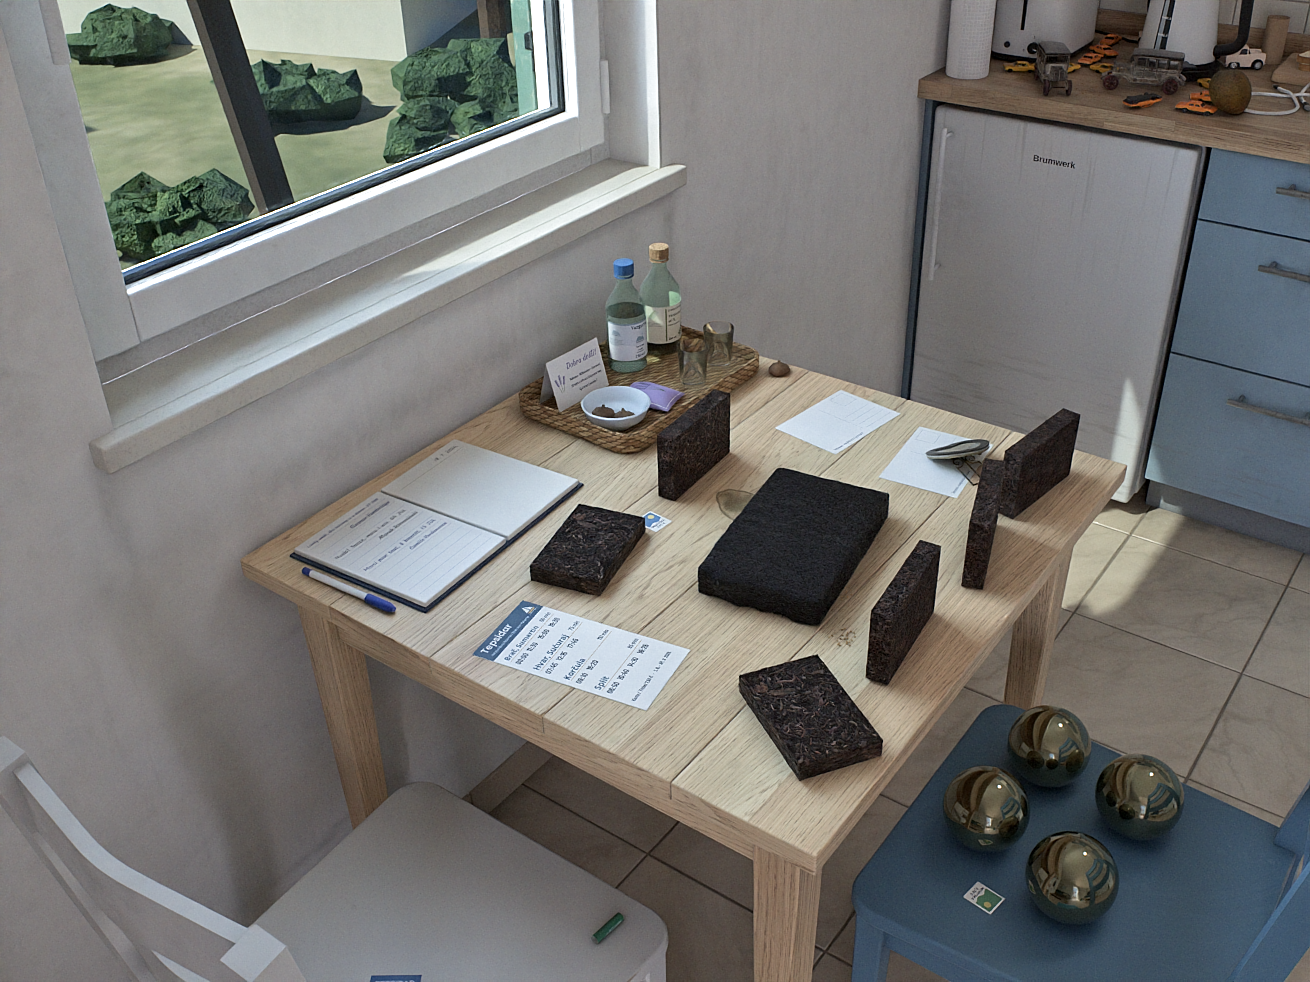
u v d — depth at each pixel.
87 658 1.439
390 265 1.740
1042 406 2.886
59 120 1.305
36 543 1.343
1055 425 1.593
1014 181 2.686
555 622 1.433
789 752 1.229
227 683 1.625
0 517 1.300
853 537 1.498
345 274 1.714
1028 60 2.771
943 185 2.788
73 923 1.536
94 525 1.395
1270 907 1.434
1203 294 2.582
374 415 1.695
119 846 1.559
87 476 1.369
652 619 1.435
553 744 1.418
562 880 1.493
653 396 1.820
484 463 1.703
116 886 0.991
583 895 1.474
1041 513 1.591
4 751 1.095
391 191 1.705
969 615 1.426
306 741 1.778
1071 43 2.776
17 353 1.262
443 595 1.476
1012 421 2.950
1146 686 2.425
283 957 0.920
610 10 1.967
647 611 1.447
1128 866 1.489
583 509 1.586
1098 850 1.389
